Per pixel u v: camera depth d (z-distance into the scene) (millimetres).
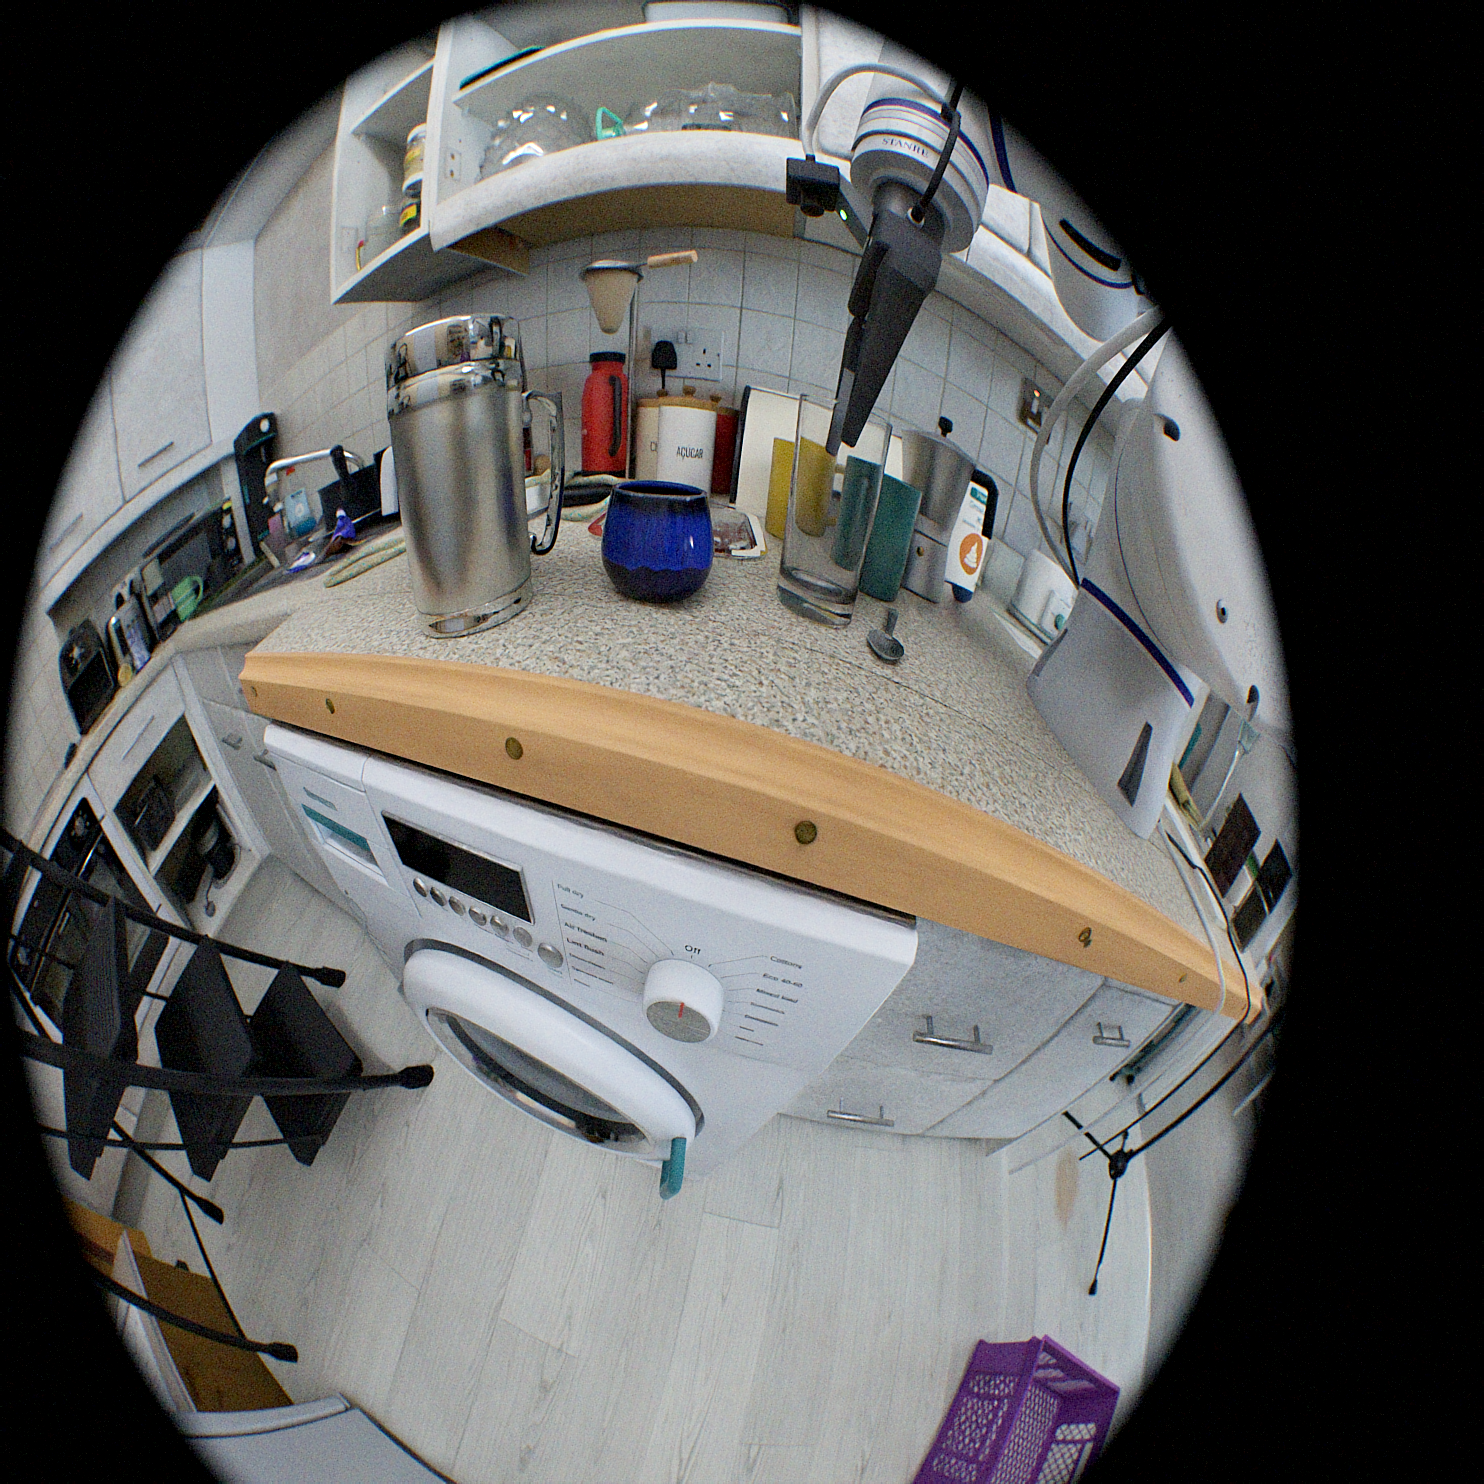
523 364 440
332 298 286
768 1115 373
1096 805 172
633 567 219
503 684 187
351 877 369
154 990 511
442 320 108
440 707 189
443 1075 880
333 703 214
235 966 909
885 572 297
